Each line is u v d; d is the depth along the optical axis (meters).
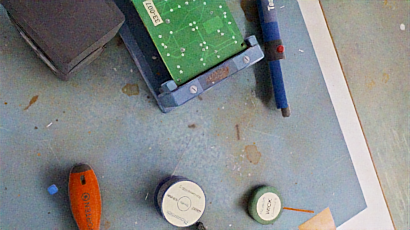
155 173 0.380
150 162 0.378
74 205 0.330
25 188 0.335
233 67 0.350
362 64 1.521
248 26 0.425
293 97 0.444
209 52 0.346
